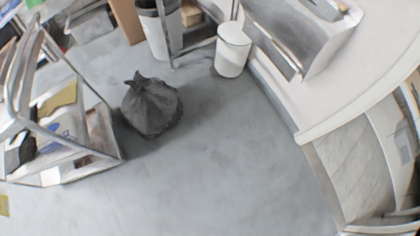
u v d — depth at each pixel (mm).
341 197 716
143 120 851
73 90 677
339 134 969
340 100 559
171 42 1195
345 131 970
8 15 740
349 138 934
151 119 859
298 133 961
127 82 738
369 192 633
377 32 261
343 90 527
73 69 696
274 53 578
